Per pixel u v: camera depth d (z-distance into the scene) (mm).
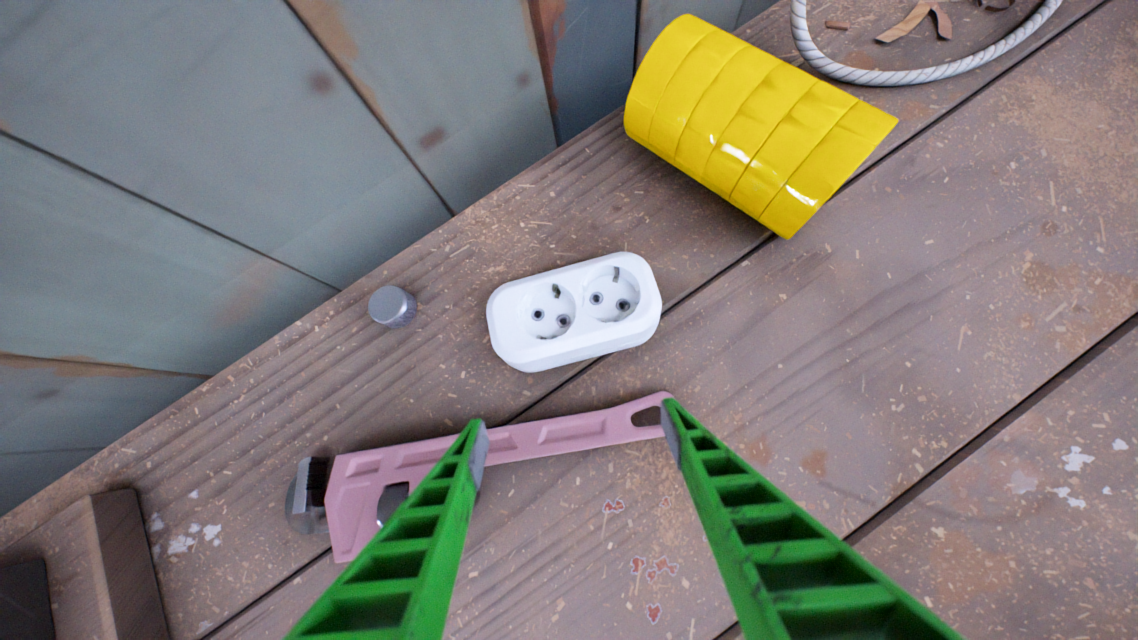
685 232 275
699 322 255
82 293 229
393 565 97
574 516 232
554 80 306
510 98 296
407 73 236
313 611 82
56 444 312
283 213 264
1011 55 281
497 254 290
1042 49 279
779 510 92
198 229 239
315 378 281
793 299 251
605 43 306
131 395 316
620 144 304
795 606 72
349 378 277
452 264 293
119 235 216
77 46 154
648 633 210
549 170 306
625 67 340
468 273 289
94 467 284
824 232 261
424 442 237
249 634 237
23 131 164
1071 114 262
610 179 296
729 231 271
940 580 200
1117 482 202
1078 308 228
